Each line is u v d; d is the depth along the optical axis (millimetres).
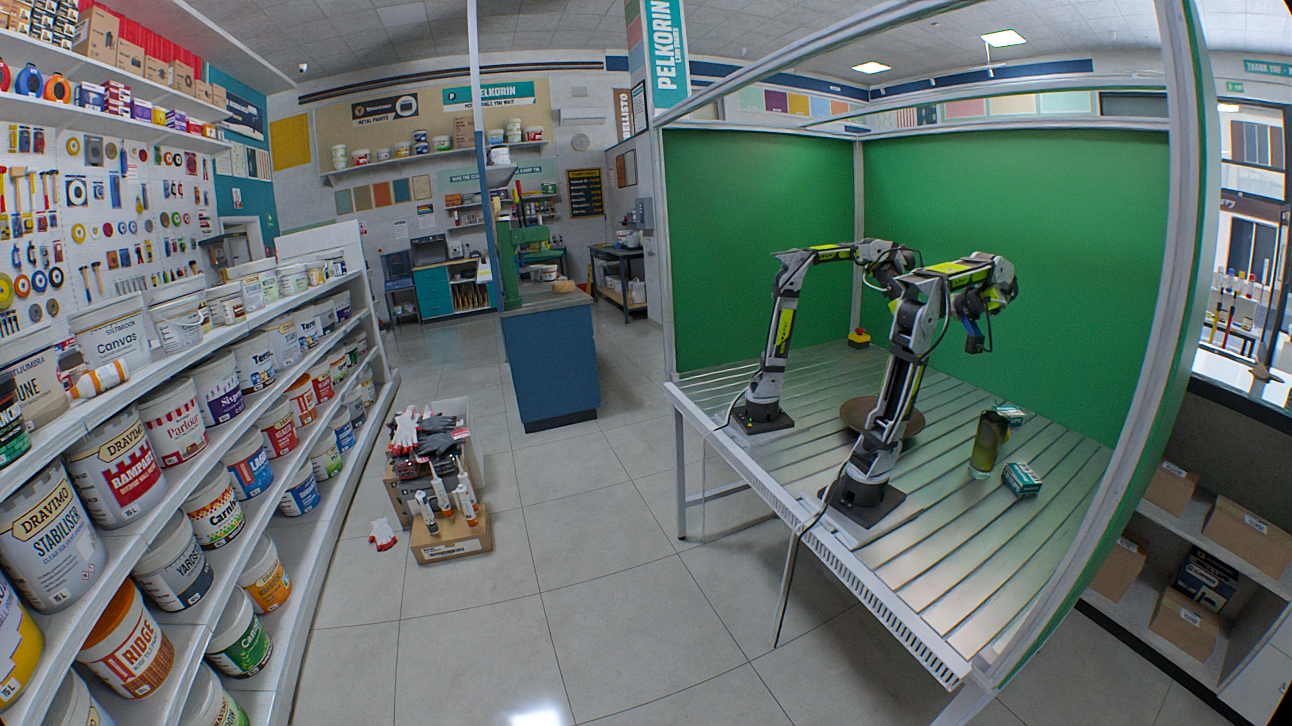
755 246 1519
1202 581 542
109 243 1810
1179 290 181
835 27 495
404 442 1793
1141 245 602
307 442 1773
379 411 2971
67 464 479
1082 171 718
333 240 3035
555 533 1880
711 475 2233
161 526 677
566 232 7044
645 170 4410
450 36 4794
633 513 1991
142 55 1588
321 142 5208
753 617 1351
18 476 258
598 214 7119
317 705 926
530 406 2753
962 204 1144
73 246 1406
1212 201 195
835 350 1667
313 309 2160
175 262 2747
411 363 4426
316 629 1241
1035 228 909
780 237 1541
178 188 2711
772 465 981
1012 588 502
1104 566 869
